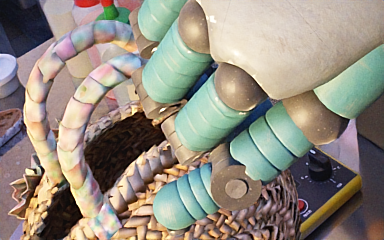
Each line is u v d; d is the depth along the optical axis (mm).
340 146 846
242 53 209
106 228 510
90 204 503
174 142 254
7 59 1063
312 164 783
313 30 201
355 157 829
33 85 500
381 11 198
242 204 237
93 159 635
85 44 505
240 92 213
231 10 208
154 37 257
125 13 843
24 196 576
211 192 235
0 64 1058
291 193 618
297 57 204
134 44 532
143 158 516
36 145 525
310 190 778
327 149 848
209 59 228
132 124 638
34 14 2516
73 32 504
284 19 202
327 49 203
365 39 203
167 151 524
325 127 225
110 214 510
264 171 232
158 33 254
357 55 207
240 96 213
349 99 217
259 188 235
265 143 229
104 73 465
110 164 658
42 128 515
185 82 242
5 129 983
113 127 615
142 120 635
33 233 556
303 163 808
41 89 501
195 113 234
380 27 201
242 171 232
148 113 261
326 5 199
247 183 234
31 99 503
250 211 555
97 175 654
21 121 992
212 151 247
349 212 776
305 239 764
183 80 241
